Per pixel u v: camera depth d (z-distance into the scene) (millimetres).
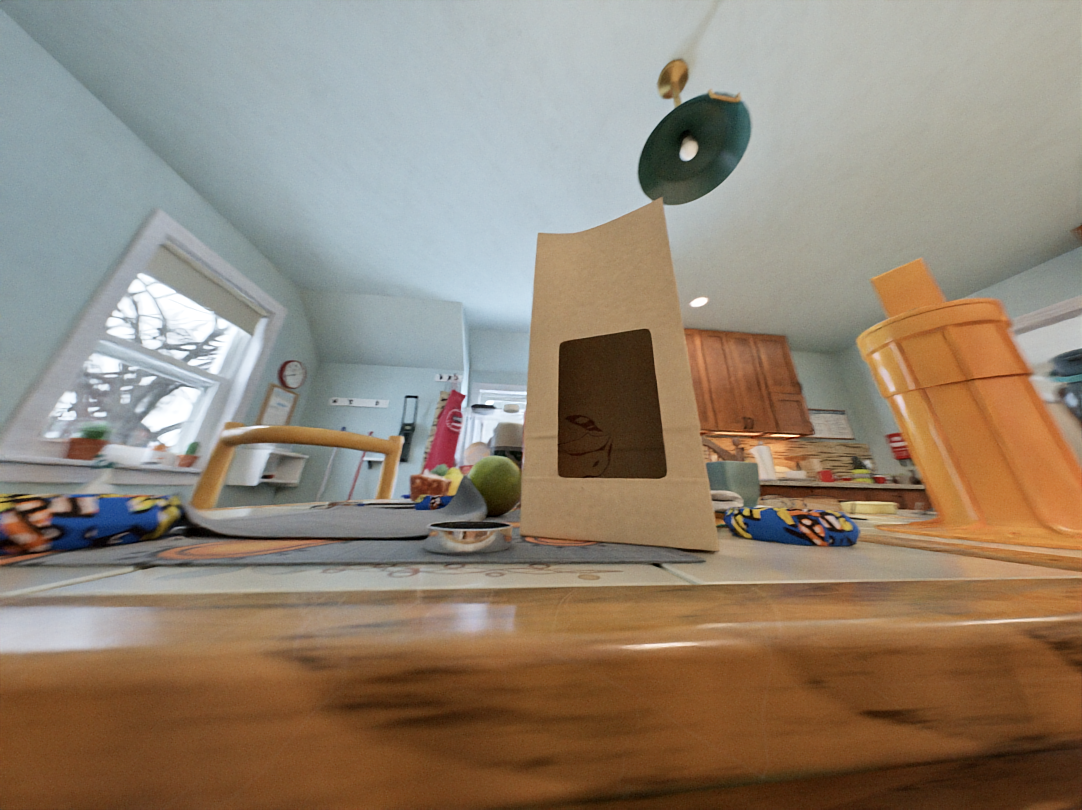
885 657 70
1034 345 3212
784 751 61
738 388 2829
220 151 1531
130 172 1456
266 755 51
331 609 75
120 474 1472
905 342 325
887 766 64
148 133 1459
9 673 51
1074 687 74
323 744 52
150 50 1179
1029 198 1669
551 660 62
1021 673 74
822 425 3110
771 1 1027
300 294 2588
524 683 59
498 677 59
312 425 2657
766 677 66
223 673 54
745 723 62
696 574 117
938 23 1066
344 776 51
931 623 78
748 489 502
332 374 2839
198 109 1361
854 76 1204
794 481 2230
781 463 2943
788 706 64
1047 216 1770
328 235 2025
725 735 61
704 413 2707
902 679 69
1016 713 70
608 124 1380
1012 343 283
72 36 1147
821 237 1949
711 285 2417
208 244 1827
